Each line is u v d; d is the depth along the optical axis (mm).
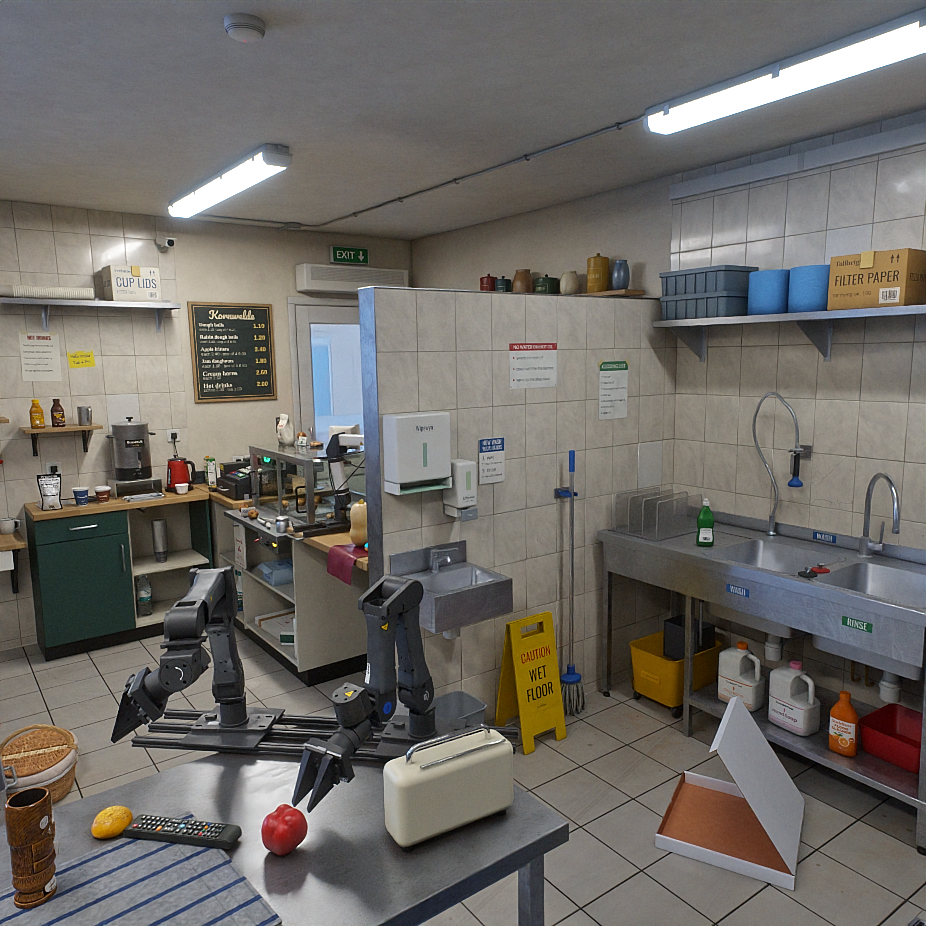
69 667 4499
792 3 2091
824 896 2555
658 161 3757
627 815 2981
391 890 1317
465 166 3775
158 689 1386
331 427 4193
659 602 4300
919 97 2919
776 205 3600
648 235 4221
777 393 3584
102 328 4911
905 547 3266
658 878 2635
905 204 3154
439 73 2528
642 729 3641
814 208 3456
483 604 3070
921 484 3206
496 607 3114
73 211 4748
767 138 3403
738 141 3436
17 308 4630
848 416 3421
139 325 5039
